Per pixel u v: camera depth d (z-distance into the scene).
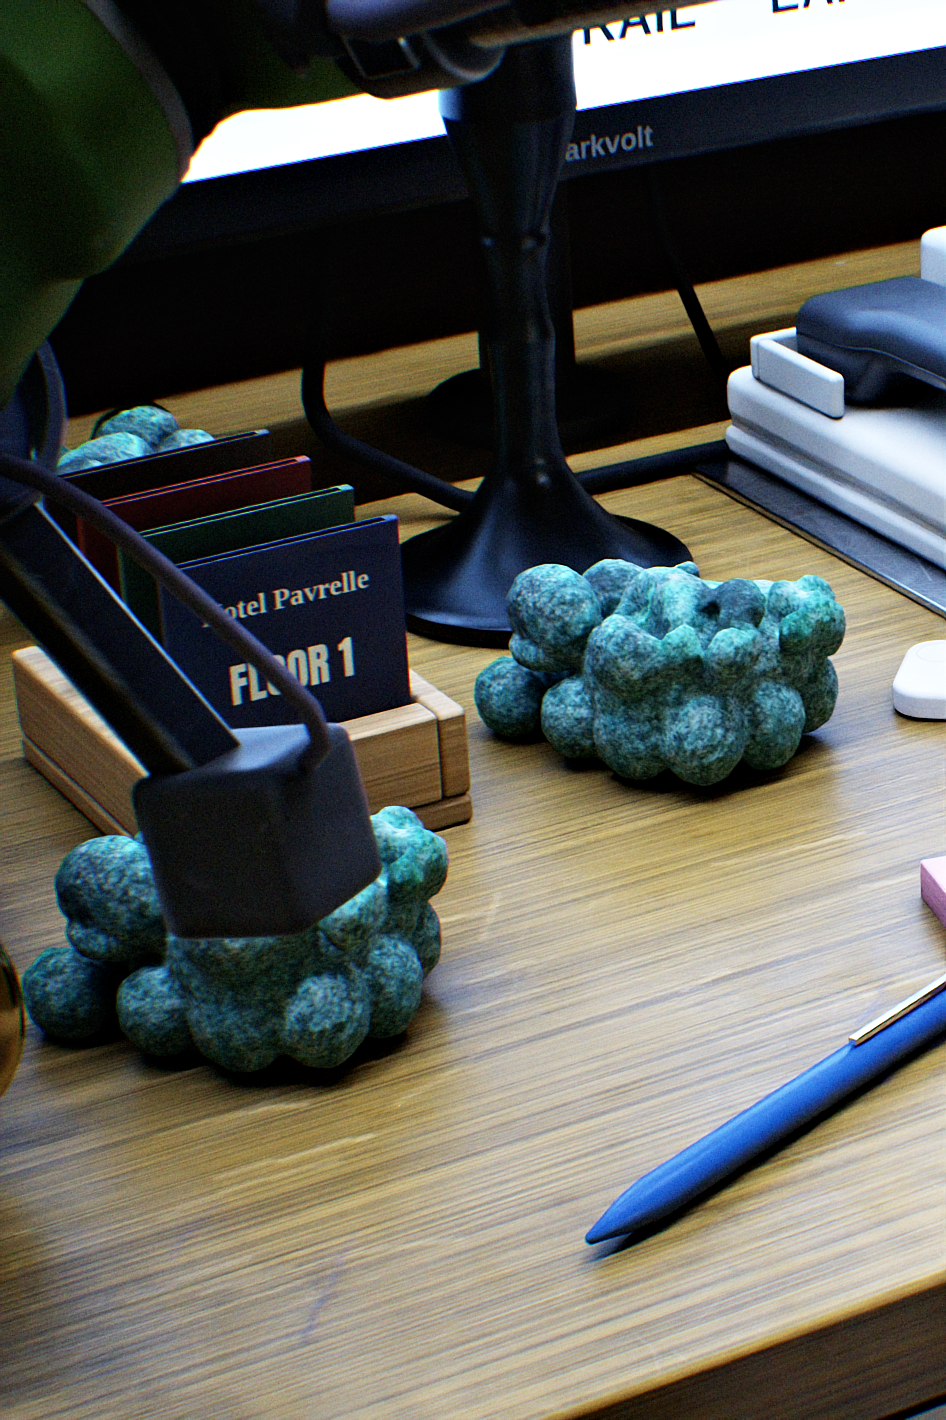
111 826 0.947
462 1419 0.718
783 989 0.876
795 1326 0.747
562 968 0.887
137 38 0.433
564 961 0.890
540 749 1.001
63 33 0.426
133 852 0.833
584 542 1.083
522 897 0.921
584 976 0.883
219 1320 0.750
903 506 1.114
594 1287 0.760
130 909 0.830
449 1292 0.759
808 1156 0.807
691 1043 0.853
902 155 1.528
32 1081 0.839
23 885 0.930
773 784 0.979
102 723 0.941
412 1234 0.779
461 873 0.933
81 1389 0.727
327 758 0.509
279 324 1.338
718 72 1.168
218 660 0.916
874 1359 0.760
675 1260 0.769
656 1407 0.731
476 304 1.223
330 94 0.444
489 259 1.058
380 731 0.936
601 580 0.994
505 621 1.063
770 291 1.363
